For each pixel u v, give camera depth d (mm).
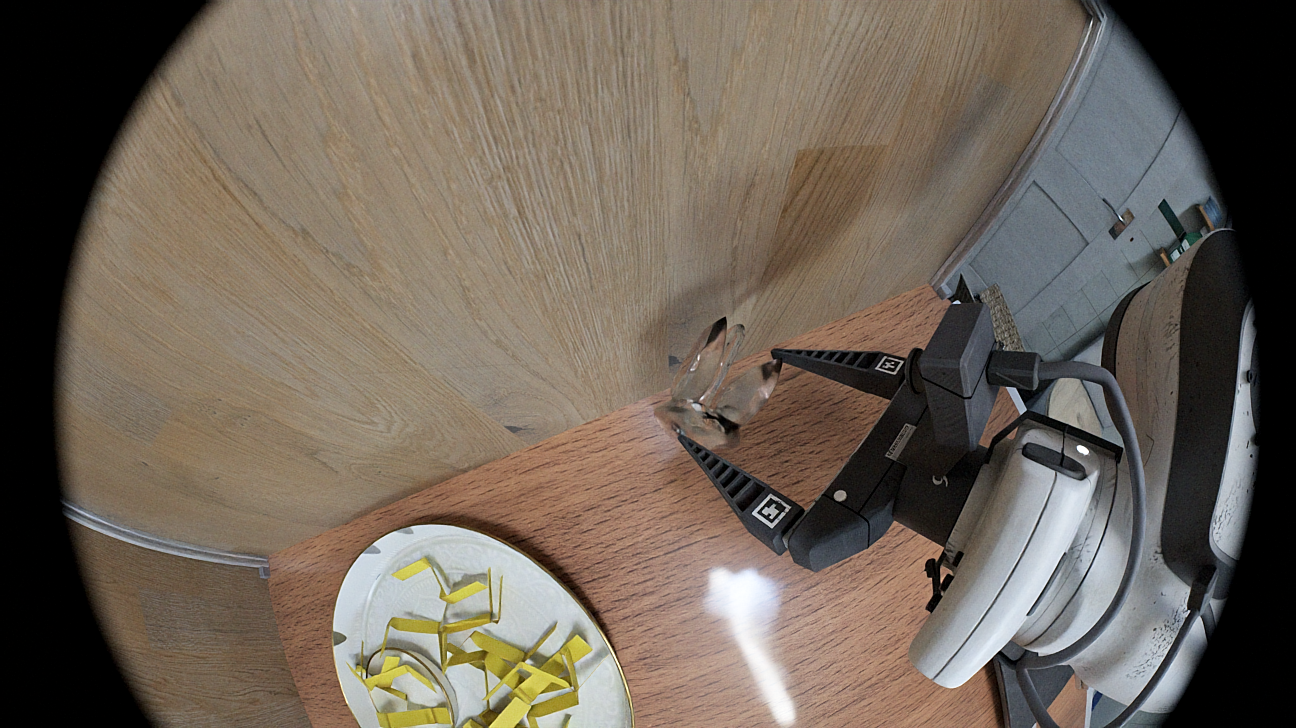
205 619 154
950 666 53
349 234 110
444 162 109
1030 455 56
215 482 159
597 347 286
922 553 333
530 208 150
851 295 399
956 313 88
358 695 253
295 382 155
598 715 287
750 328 370
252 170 56
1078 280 690
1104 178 373
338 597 289
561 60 92
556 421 379
